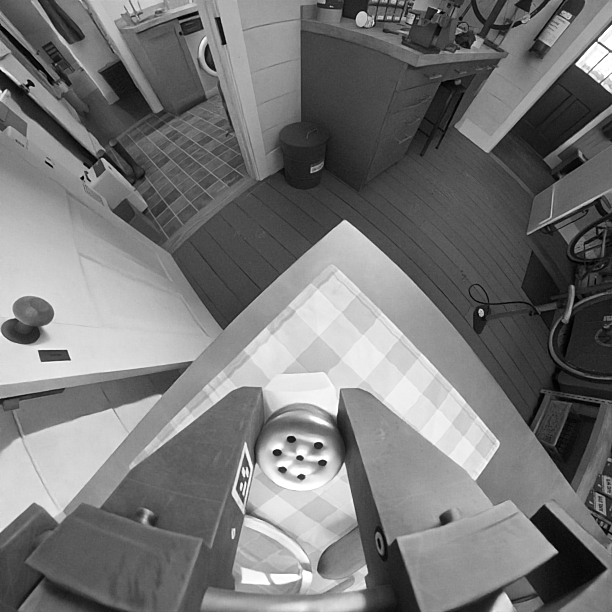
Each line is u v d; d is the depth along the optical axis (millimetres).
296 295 180
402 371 167
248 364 166
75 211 375
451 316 1125
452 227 1269
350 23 458
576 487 437
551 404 876
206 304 1098
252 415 71
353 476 56
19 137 287
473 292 1166
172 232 1192
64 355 174
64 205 327
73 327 215
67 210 333
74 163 834
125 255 563
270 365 166
